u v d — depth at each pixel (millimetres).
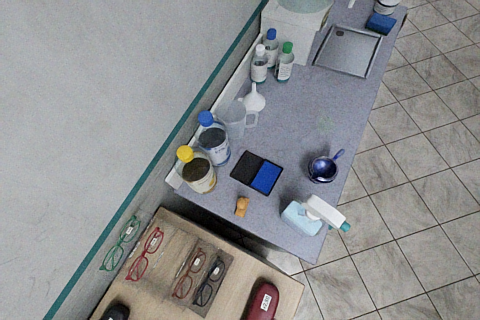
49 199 350
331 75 825
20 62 247
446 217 1406
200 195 693
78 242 449
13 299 367
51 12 253
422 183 1498
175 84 521
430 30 2004
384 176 1539
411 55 1916
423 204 1447
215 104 711
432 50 1917
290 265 1379
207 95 693
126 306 575
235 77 748
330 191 662
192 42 512
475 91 1729
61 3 258
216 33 589
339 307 1275
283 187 679
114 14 320
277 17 734
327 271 1349
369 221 1436
